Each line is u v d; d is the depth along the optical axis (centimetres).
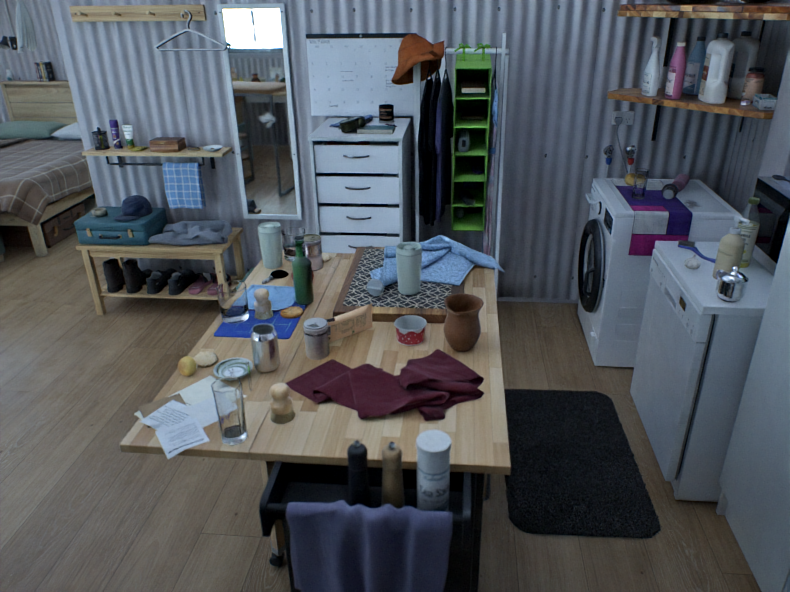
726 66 282.6
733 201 345.1
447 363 161.2
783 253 190.5
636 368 281.3
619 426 283.7
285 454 133.0
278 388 140.1
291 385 155.6
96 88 368.5
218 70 356.6
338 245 339.1
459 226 341.3
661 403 245.5
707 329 209.4
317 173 327.2
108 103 370.7
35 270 454.9
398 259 189.2
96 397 311.0
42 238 476.1
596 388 312.6
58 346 356.4
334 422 142.5
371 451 133.4
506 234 381.8
